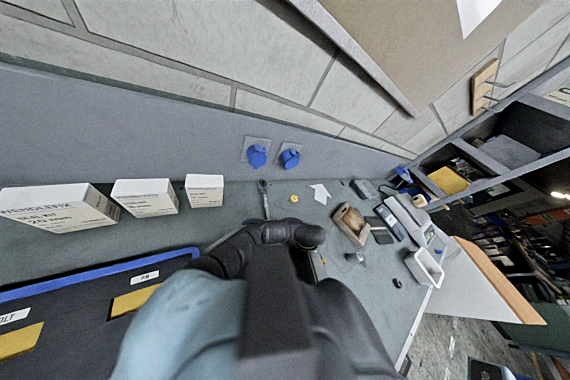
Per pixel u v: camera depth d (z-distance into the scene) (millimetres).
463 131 807
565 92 613
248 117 299
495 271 1254
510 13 274
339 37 218
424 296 490
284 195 520
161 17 154
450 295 1260
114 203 281
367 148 601
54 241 211
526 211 6785
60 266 199
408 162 1008
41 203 168
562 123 614
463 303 1169
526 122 791
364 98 371
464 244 1346
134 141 247
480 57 357
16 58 139
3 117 160
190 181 285
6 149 186
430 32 258
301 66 254
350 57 261
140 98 199
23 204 160
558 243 6065
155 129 243
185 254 263
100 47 156
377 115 451
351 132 485
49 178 243
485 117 730
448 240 1106
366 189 856
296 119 359
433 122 631
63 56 151
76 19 135
